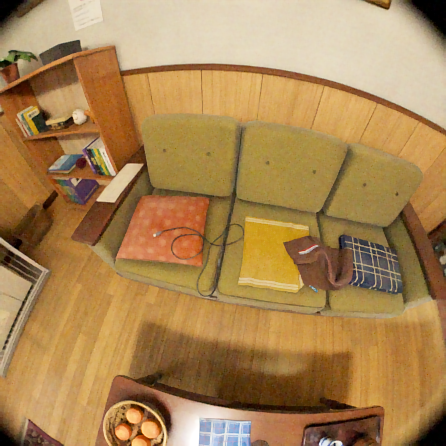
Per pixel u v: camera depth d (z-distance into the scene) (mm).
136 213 853
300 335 971
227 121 746
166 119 773
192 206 873
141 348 924
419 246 645
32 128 856
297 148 730
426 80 451
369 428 344
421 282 589
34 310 975
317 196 866
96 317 1011
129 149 1106
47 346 843
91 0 449
